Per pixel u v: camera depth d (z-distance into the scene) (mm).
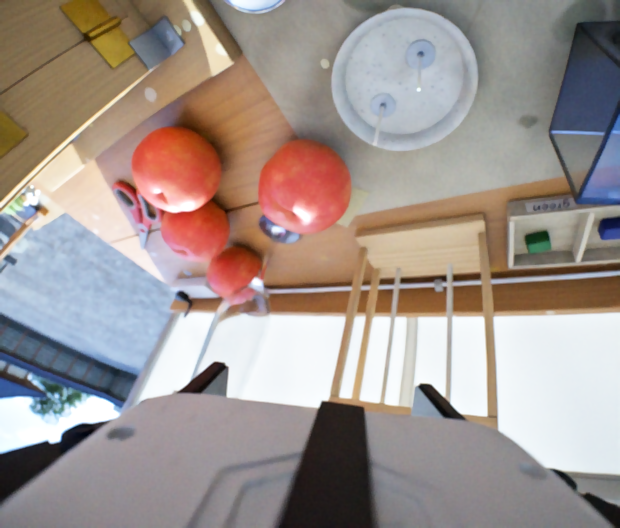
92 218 504
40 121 136
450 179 264
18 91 127
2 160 121
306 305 482
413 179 275
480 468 51
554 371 348
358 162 275
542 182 240
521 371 372
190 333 726
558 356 354
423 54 182
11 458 60
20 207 614
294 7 183
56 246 3127
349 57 197
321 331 572
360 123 233
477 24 165
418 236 319
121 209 452
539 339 379
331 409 70
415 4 166
